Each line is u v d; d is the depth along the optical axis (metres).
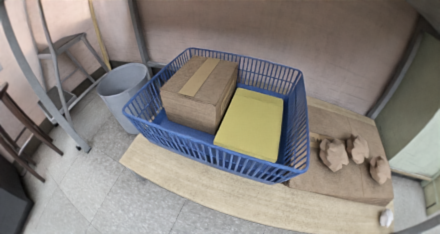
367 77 0.481
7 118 0.376
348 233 0.251
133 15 0.671
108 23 0.825
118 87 0.697
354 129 0.456
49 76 0.633
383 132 0.470
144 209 0.482
